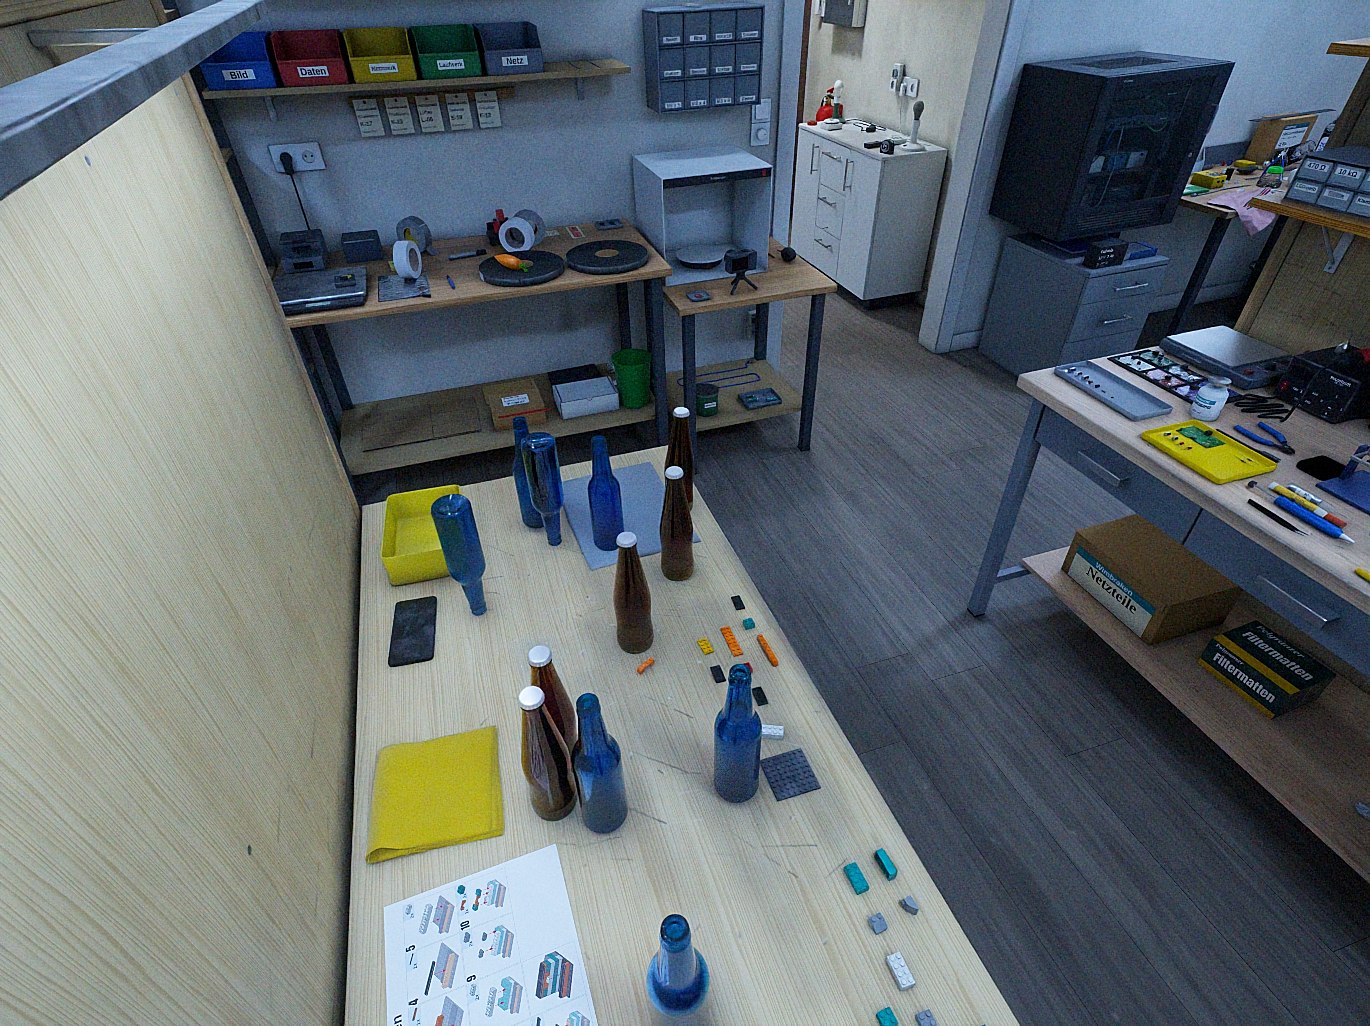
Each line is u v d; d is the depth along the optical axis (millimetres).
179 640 632
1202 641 2071
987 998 799
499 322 3074
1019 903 1698
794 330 4206
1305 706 1897
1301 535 1383
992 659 2260
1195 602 1994
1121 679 2192
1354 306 1801
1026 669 2227
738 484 3022
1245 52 3472
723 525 2811
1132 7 3169
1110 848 1795
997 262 3712
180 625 640
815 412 3469
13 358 497
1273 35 3469
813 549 2687
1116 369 1916
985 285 3772
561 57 2599
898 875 901
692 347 2730
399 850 934
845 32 4639
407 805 981
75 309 590
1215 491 1495
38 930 408
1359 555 1337
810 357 2929
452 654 1199
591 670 1164
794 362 3887
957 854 1787
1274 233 4103
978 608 2376
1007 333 3694
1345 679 1961
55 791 442
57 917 423
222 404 868
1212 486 1508
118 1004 460
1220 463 1566
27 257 542
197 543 711
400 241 2403
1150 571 2067
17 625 441
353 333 2916
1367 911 1682
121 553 572
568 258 2518
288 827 782
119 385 631
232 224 1094
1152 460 1592
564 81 2643
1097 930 1652
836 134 4319
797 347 4029
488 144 2682
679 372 3397
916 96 4115
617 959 835
